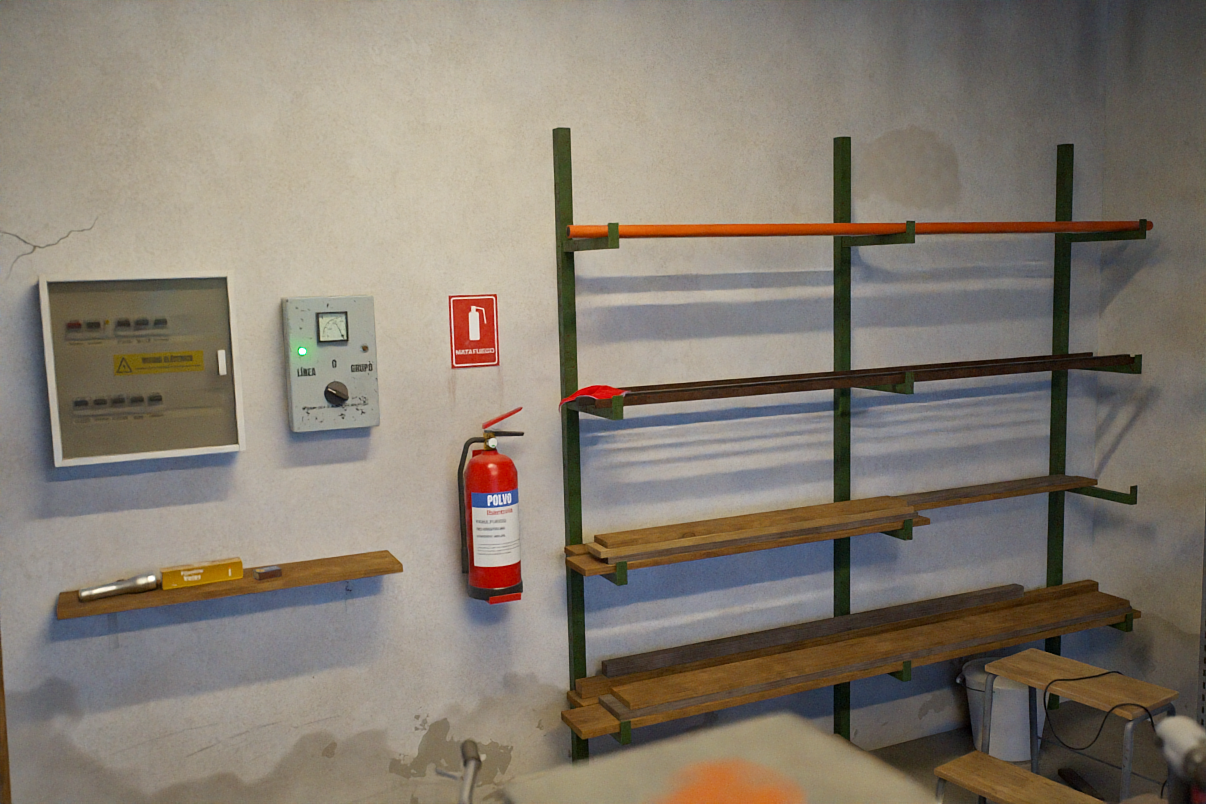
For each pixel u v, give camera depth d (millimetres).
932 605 3605
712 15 3183
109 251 2586
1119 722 3885
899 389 3209
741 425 3367
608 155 3092
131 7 2553
